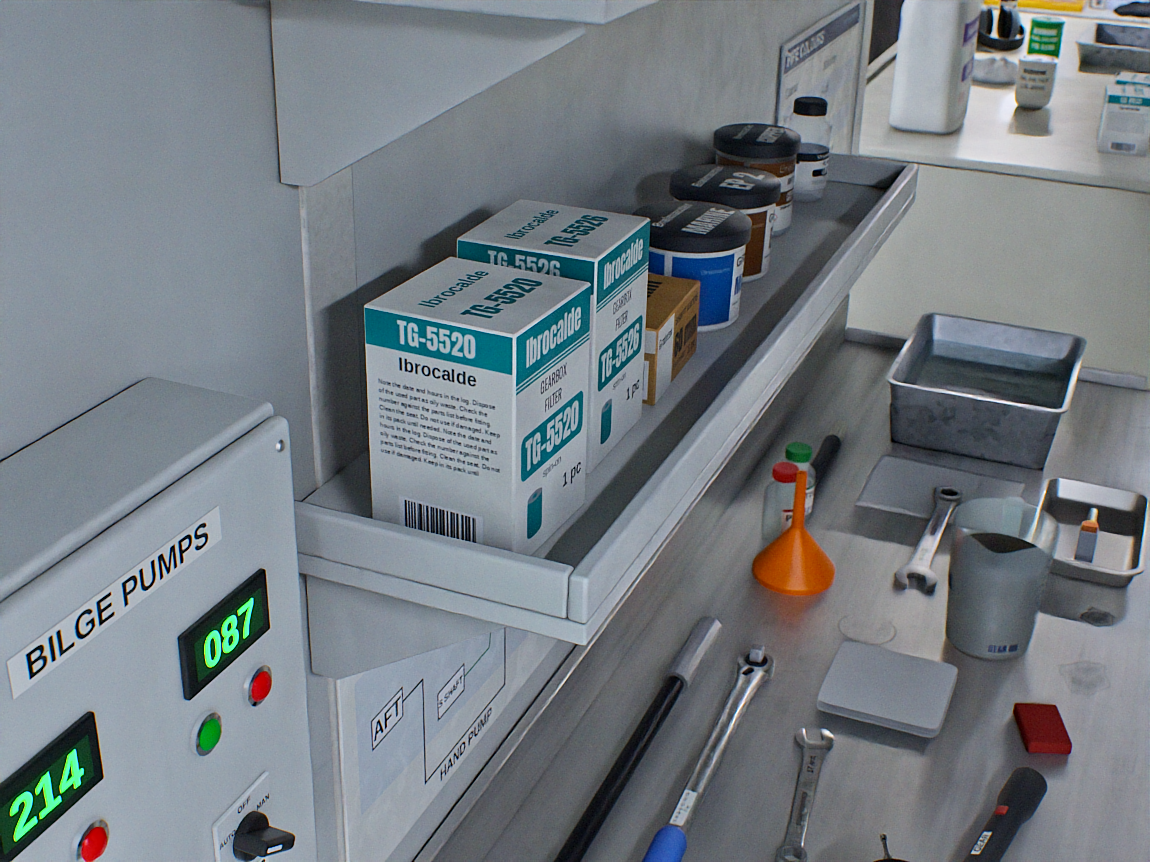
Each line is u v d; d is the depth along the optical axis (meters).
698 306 1.161
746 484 2.012
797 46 1.890
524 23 0.753
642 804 1.409
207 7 0.762
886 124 2.758
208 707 0.714
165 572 0.660
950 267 2.639
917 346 2.277
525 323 0.818
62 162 0.683
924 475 2.041
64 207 0.690
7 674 0.574
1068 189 2.505
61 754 0.608
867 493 1.989
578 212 1.006
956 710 1.556
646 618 1.684
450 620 0.929
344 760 1.059
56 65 0.668
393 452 0.870
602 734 1.506
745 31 1.677
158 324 0.774
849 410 2.239
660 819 1.390
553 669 1.468
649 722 1.489
